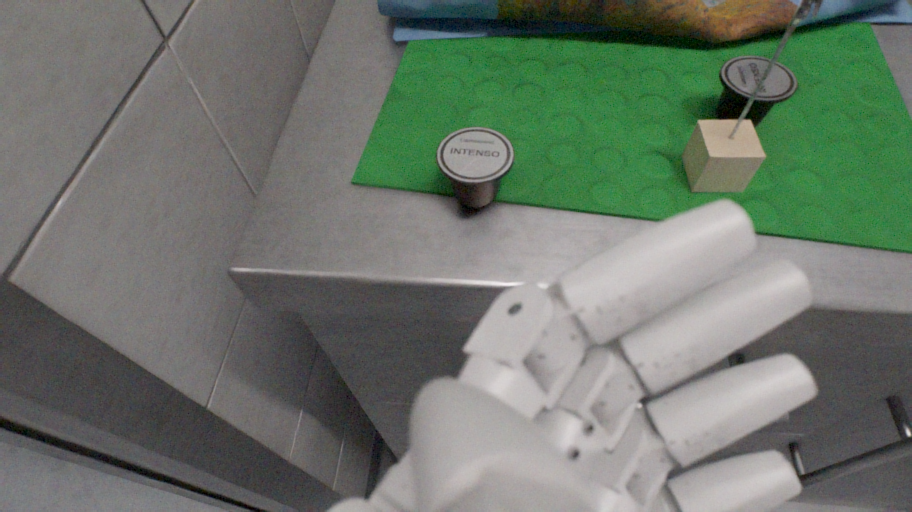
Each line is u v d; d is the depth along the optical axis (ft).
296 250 0.809
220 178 1.326
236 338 1.451
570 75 1.003
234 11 1.351
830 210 0.788
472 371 0.262
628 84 0.979
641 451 0.323
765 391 0.307
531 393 0.258
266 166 1.579
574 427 0.287
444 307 0.820
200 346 1.272
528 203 0.829
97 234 0.929
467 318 0.846
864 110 0.907
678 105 0.939
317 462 2.184
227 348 1.412
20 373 0.780
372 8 1.192
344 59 1.086
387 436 1.968
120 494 3.397
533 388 0.259
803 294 0.279
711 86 0.964
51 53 0.814
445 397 0.171
